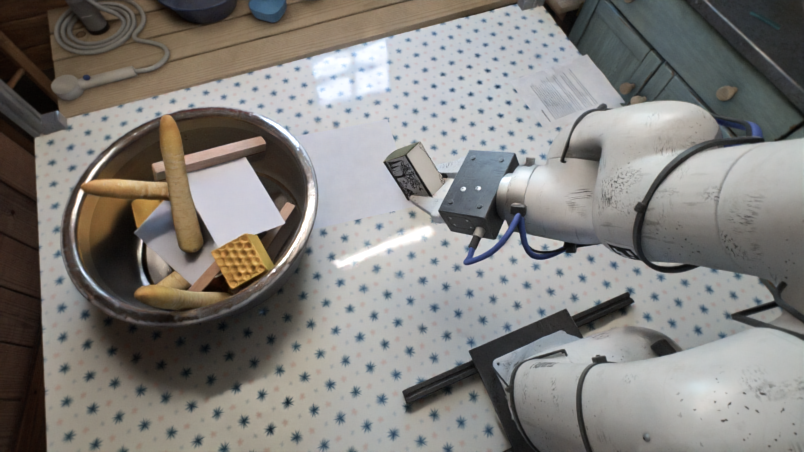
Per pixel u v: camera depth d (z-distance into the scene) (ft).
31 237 3.478
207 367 2.091
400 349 2.166
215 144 2.405
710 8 3.020
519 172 1.435
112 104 3.654
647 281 2.384
